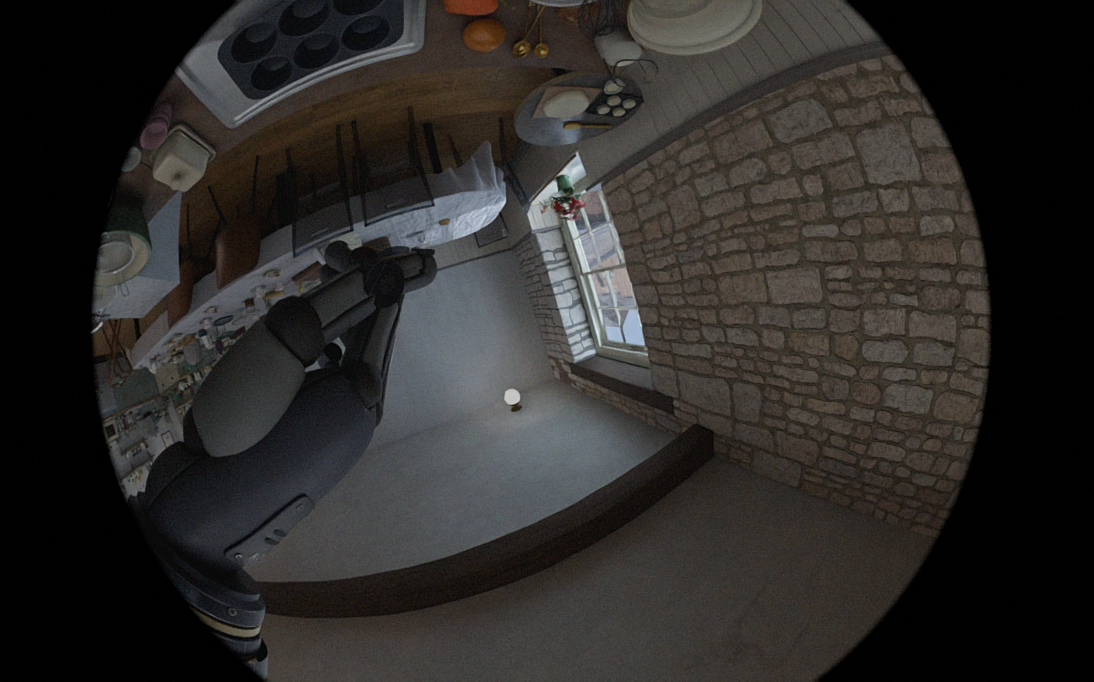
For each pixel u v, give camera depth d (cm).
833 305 70.2
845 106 30.1
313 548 133.3
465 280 371.1
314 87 26.6
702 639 47.5
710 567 83.5
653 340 192.5
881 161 28.2
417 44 28.9
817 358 82.3
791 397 98.3
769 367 109.7
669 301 165.4
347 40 18.9
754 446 126.0
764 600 49.6
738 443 138.5
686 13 24.0
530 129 105.0
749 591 59.0
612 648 59.3
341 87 31.2
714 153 96.9
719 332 135.7
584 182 248.4
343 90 32.3
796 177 67.0
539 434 275.2
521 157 258.0
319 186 173.1
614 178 166.0
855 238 52.5
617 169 150.1
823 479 78.6
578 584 102.0
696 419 171.6
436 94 134.3
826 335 76.3
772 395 109.7
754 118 69.6
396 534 160.3
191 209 70.9
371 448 330.9
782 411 105.2
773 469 112.6
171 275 41.6
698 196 117.6
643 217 159.3
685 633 54.4
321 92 29.1
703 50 30.0
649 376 239.2
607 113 101.2
